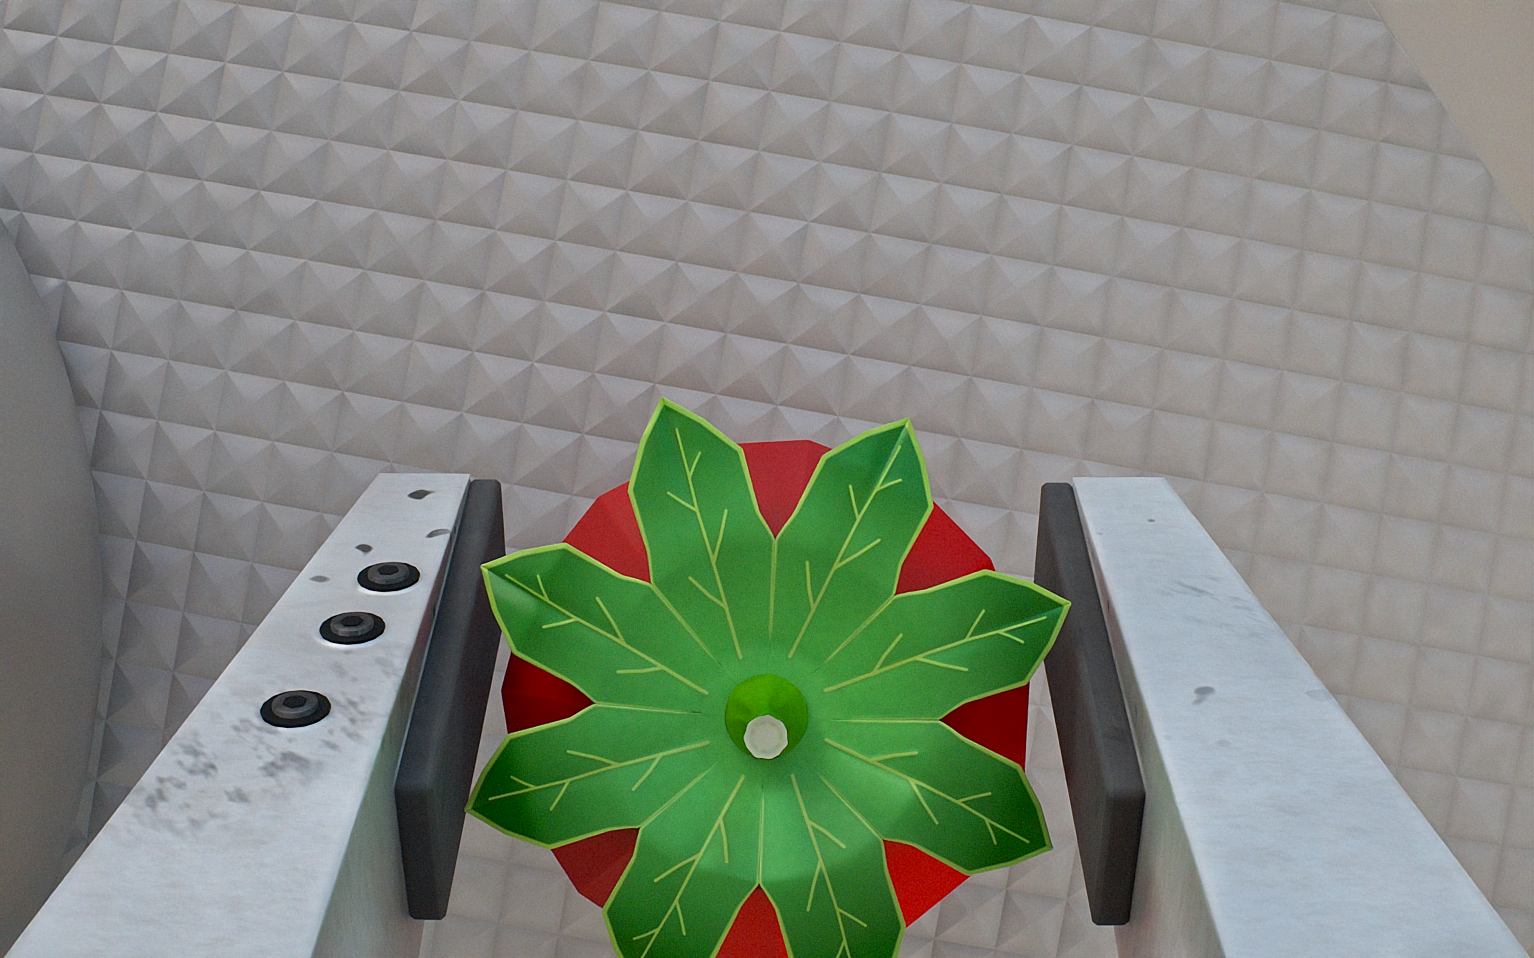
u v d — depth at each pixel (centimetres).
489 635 12.8
